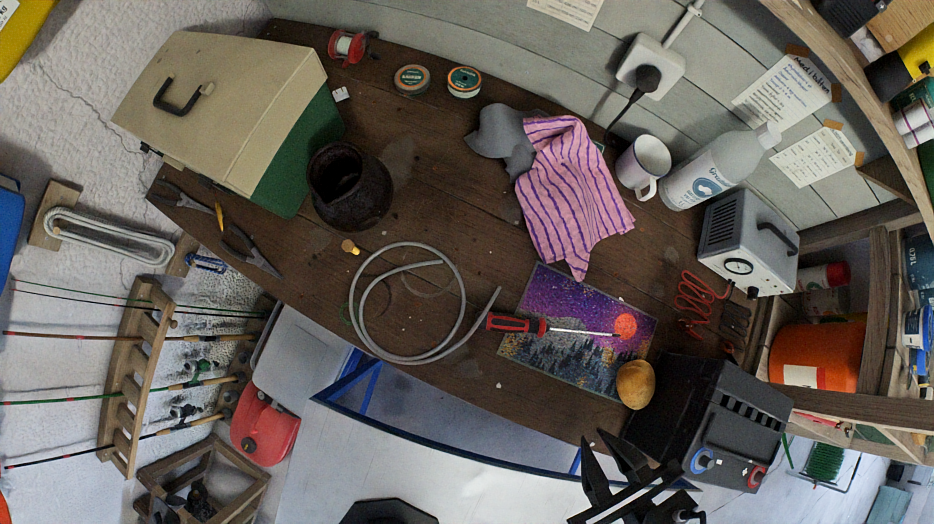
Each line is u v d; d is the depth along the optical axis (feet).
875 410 0.502
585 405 1.547
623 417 1.529
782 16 0.417
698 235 1.739
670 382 1.360
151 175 1.802
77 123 1.014
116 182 1.496
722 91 1.093
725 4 0.723
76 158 1.101
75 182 1.153
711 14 0.804
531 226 1.675
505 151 1.662
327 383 3.123
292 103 1.236
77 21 0.682
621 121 1.721
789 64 0.717
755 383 1.027
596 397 1.555
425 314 1.637
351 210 1.432
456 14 1.530
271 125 1.179
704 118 1.309
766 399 1.008
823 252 1.425
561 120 1.560
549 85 1.766
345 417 1.614
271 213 1.733
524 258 1.698
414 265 1.662
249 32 2.006
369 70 1.931
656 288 1.672
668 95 1.336
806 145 0.944
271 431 3.495
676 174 1.577
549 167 1.671
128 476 1.659
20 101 0.564
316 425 1.599
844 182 0.881
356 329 1.589
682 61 1.073
